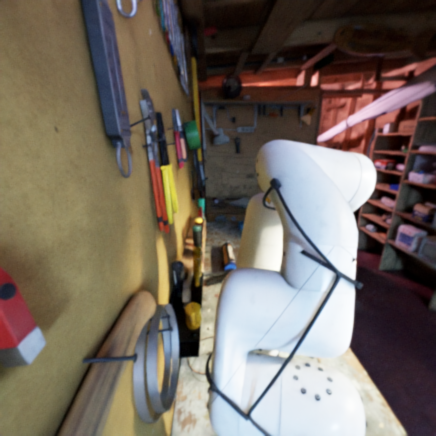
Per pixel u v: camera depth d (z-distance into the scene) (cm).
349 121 327.3
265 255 42.8
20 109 13.4
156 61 48.9
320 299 24.9
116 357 18.8
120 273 26.7
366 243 338.0
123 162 28.7
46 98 15.5
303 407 24.6
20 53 13.5
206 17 141.0
